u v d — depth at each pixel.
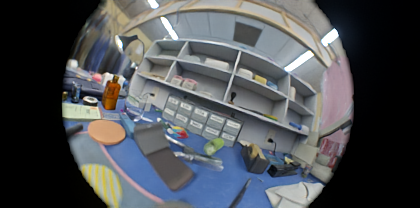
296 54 0.976
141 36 1.960
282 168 0.134
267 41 1.206
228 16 1.032
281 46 1.092
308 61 0.845
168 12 0.544
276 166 0.151
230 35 1.537
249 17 0.426
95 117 0.074
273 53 1.414
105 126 0.088
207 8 0.462
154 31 1.856
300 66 1.146
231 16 1.010
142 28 1.644
